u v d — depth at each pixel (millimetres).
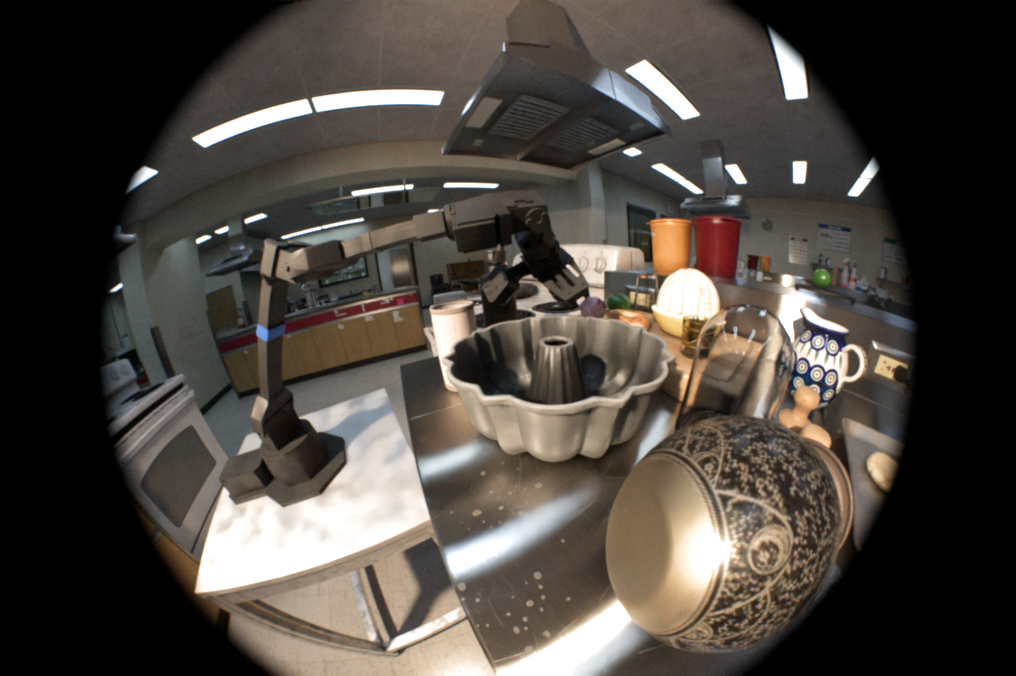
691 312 330
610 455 213
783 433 53
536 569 117
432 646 362
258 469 248
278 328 251
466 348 315
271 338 241
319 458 328
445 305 373
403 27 516
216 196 1037
